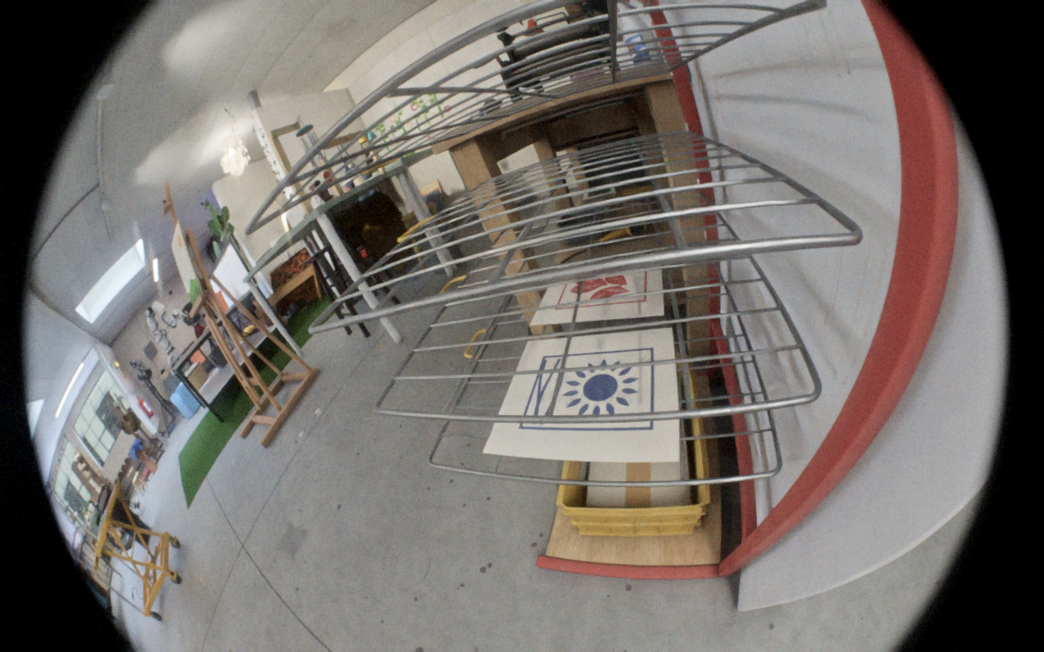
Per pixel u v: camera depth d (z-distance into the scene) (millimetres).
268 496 994
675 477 492
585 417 195
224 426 1870
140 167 875
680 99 364
